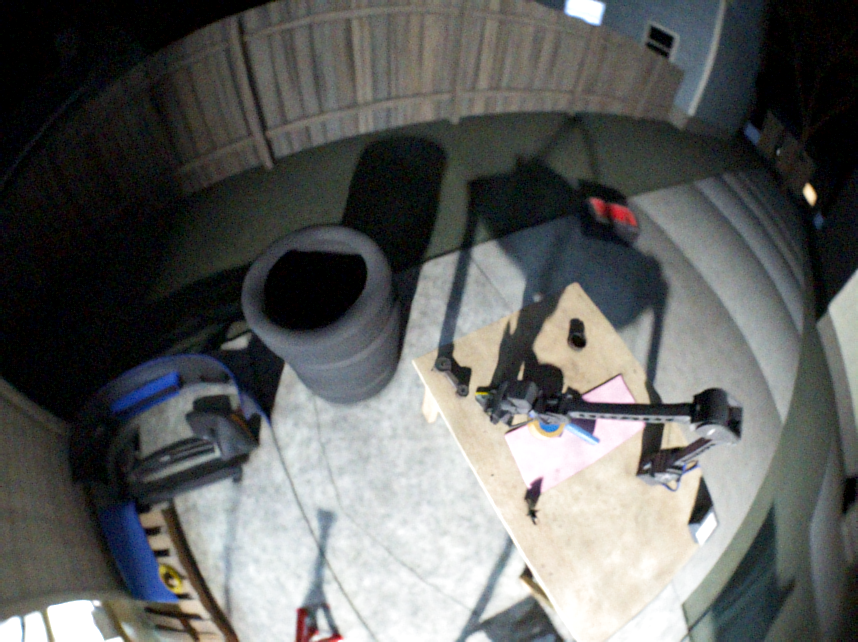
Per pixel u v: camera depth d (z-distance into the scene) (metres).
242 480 1.397
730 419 0.406
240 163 2.713
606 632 0.494
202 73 1.670
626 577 0.608
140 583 0.752
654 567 0.607
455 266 2.200
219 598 0.984
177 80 1.556
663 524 0.689
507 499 0.767
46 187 1.024
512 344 1.016
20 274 1.141
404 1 1.927
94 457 1.140
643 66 3.512
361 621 1.059
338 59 2.279
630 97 4.235
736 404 0.402
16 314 1.212
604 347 1.024
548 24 2.520
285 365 1.762
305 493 1.405
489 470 0.809
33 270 1.389
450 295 2.070
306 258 1.414
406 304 2.018
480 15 2.267
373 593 1.156
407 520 1.373
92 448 1.144
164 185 2.338
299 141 2.883
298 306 1.510
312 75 2.314
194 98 1.834
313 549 1.254
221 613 0.922
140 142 1.780
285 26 1.694
